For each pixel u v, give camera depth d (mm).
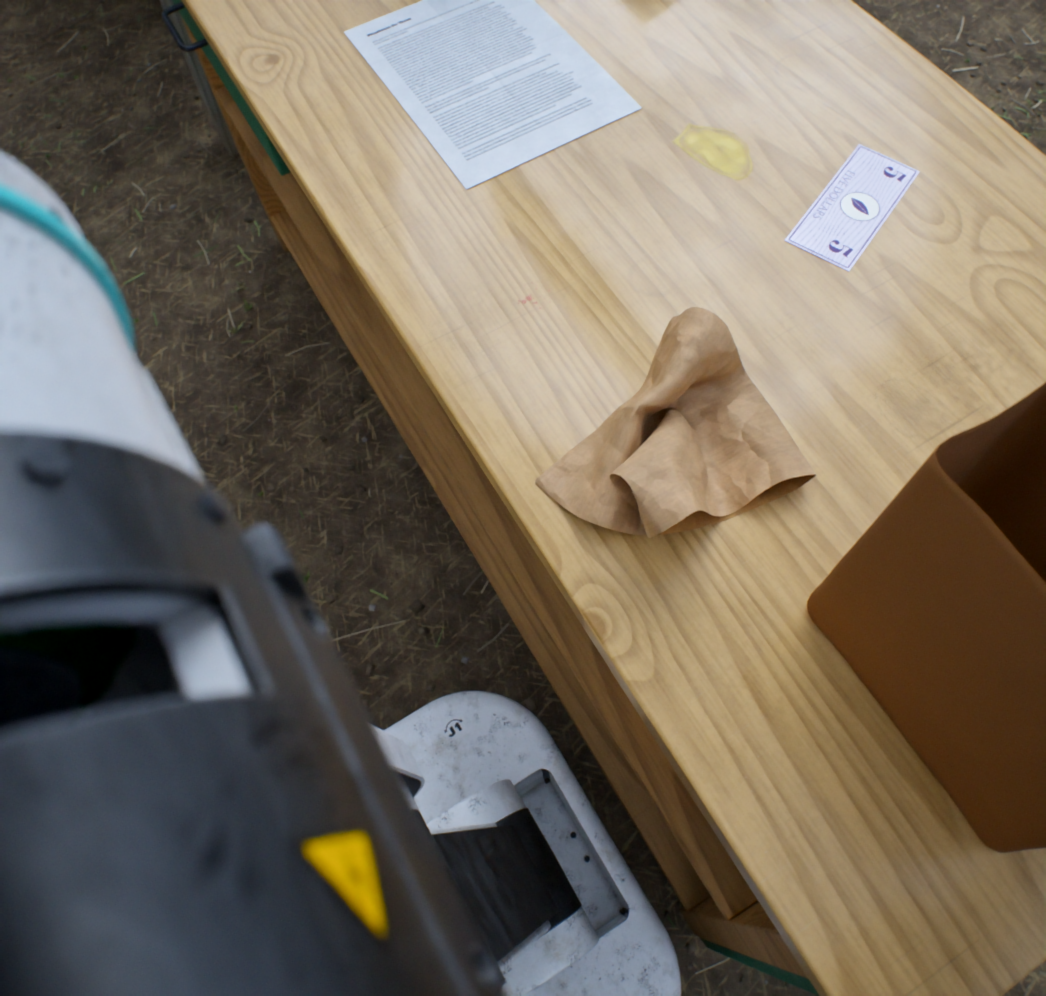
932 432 662
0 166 156
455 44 900
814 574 614
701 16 906
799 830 537
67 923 75
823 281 735
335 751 122
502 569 1456
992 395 675
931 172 788
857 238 754
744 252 753
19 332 128
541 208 789
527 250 767
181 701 99
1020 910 507
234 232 2004
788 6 910
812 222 765
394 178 815
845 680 578
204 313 1896
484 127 840
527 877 787
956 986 491
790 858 530
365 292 1315
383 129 847
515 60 884
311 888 95
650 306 732
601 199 791
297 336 1855
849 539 625
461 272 759
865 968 499
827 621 572
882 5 2293
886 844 530
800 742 561
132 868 82
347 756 130
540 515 645
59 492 107
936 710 497
